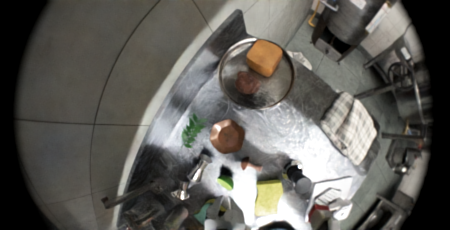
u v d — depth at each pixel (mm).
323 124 254
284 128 291
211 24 242
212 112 350
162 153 393
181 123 377
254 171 305
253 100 318
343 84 873
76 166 128
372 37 454
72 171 117
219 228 137
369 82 733
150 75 214
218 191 329
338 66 891
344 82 868
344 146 208
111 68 135
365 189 637
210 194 335
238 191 312
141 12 115
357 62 793
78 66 81
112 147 219
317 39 865
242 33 319
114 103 176
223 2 211
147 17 129
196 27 219
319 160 255
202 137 354
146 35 151
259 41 267
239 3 245
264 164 299
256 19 357
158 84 247
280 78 300
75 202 120
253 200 298
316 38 875
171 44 205
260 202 266
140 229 243
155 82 237
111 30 97
